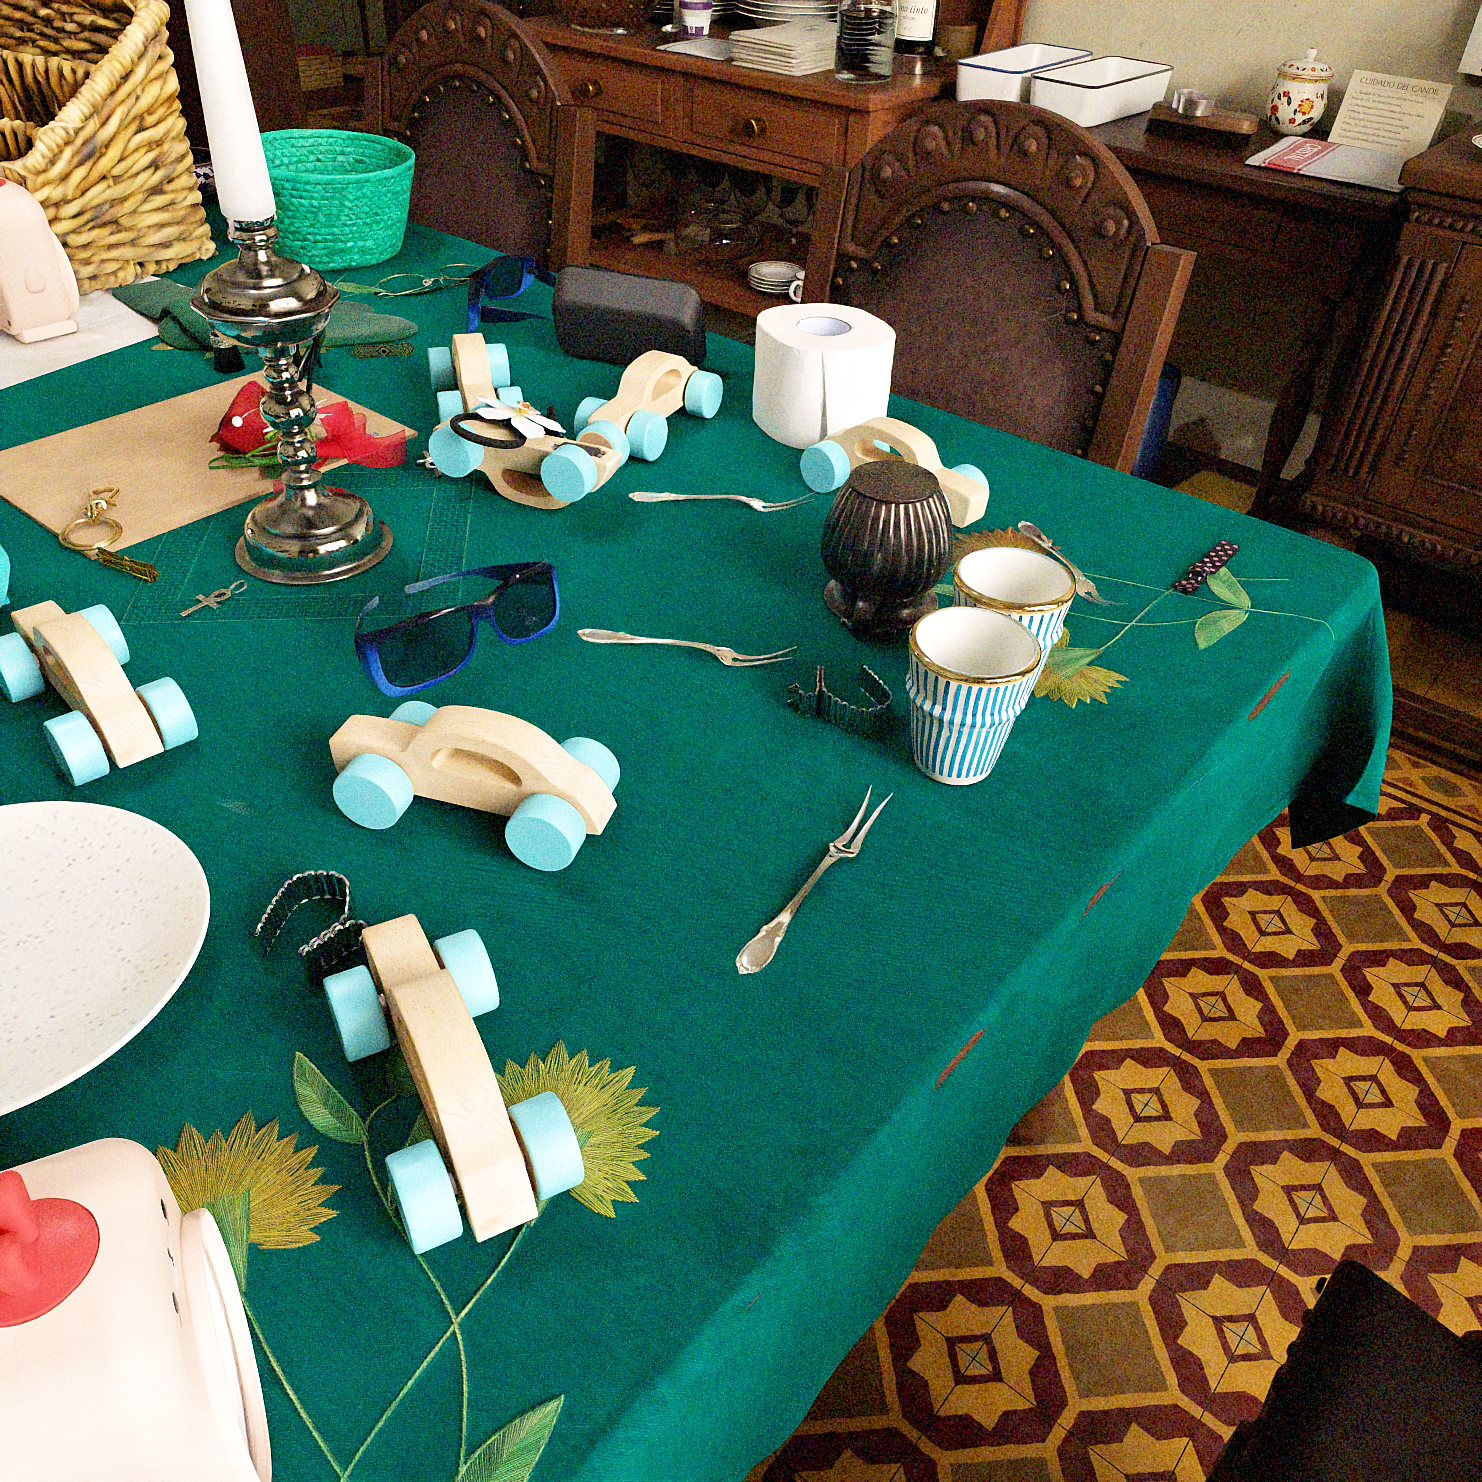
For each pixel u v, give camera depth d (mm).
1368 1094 1485
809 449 1015
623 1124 548
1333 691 1008
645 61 2287
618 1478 446
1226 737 790
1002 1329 1242
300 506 887
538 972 614
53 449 1027
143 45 1257
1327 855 1816
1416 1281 1300
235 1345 448
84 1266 345
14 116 1363
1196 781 758
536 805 651
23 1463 324
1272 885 1762
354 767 670
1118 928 744
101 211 1281
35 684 755
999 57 2189
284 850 674
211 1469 371
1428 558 2305
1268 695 835
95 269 1296
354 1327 473
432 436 965
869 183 1235
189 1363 357
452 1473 434
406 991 523
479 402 1048
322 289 806
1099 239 1112
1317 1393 753
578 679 810
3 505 958
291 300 784
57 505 953
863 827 708
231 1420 371
